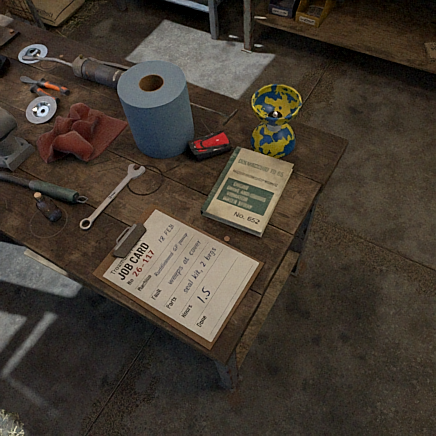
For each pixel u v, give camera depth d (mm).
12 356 1708
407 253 1819
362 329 1664
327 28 2349
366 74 2417
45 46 1381
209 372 1620
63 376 1652
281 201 998
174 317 863
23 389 1637
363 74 2419
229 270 909
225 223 976
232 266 913
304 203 991
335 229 1906
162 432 1523
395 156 2096
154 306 879
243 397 1565
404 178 2023
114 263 938
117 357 1676
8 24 1462
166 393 1592
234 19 2779
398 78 2381
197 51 2634
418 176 2024
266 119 950
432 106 2252
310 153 1068
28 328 1766
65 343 1721
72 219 1014
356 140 2168
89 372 1653
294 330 1681
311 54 2542
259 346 1658
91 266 944
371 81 2384
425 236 1855
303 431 1492
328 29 2344
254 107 964
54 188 1028
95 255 958
